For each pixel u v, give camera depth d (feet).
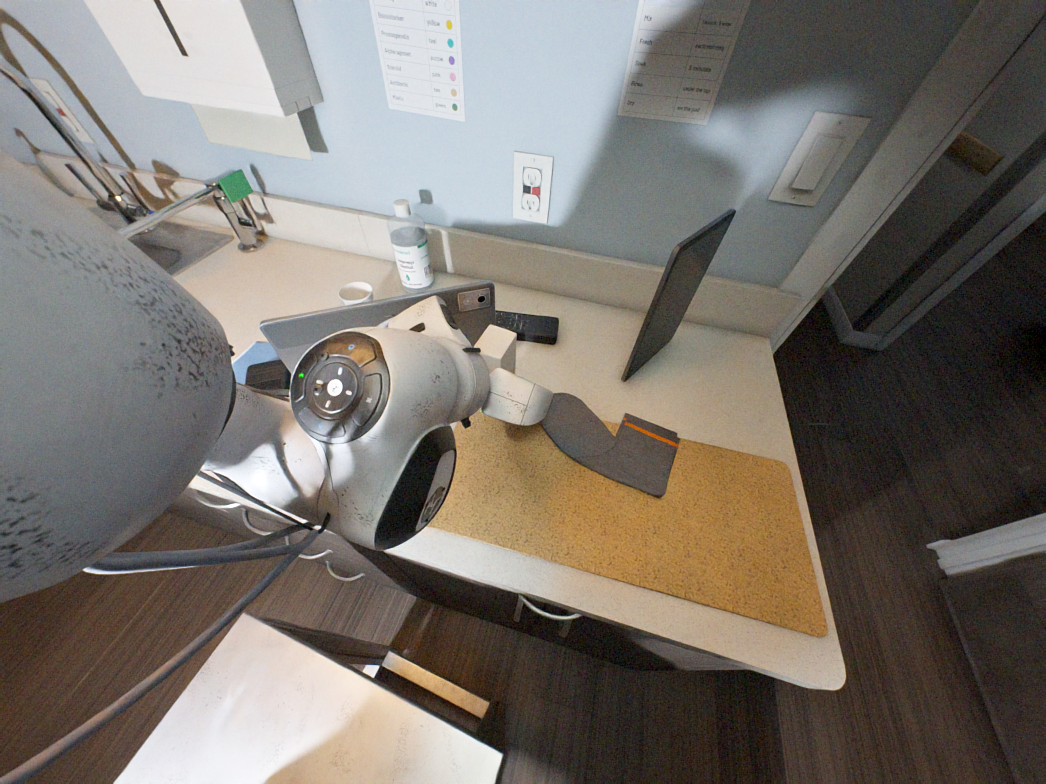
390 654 3.226
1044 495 5.020
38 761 0.430
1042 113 4.395
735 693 3.517
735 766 3.199
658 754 3.225
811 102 1.551
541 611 1.599
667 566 1.451
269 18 1.683
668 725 3.350
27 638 3.544
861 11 1.337
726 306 2.290
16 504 0.222
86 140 2.738
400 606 3.851
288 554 0.770
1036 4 1.209
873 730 3.391
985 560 3.963
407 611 3.825
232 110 2.101
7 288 0.204
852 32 1.380
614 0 1.483
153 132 2.546
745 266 2.142
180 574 3.949
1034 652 3.281
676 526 1.554
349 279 2.582
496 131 1.960
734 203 1.913
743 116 1.644
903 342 6.957
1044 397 6.202
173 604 3.773
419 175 2.260
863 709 3.484
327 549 2.674
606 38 1.573
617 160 1.909
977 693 3.600
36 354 0.214
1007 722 3.330
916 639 3.869
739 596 1.394
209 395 0.336
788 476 1.730
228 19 1.609
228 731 1.359
